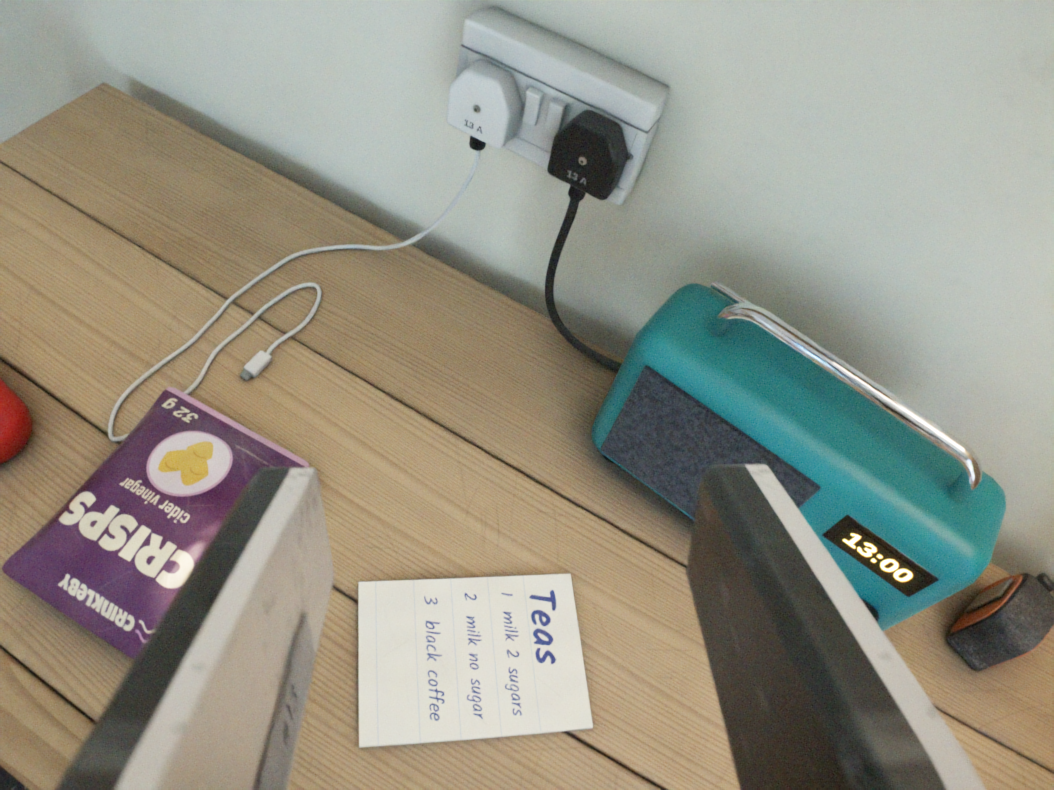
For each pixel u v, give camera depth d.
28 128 0.678
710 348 0.461
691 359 0.456
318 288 0.624
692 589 0.102
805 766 0.062
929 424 0.412
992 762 0.495
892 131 0.433
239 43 0.649
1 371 0.528
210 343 0.578
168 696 0.058
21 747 0.395
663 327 0.466
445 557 0.514
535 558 0.526
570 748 0.456
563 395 0.612
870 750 0.054
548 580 0.513
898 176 0.450
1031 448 0.536
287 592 0.084
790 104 0.453
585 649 0.494
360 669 0.456
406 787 0.426
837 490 0.434
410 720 0.444
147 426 0.487
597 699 0.476
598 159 0.484
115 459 0.464
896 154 0.441
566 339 0.625
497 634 0.485
